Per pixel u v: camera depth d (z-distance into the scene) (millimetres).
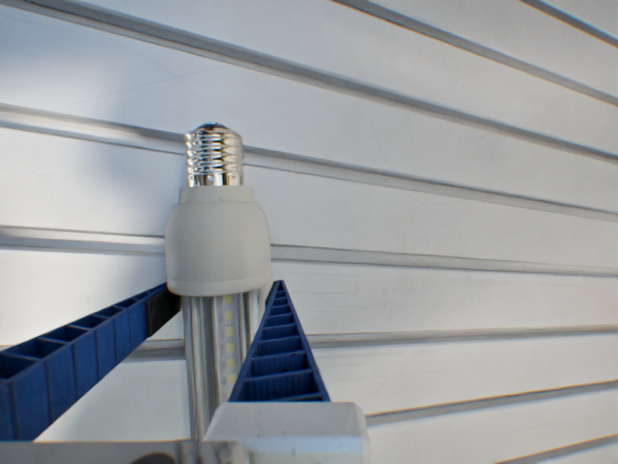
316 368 80
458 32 238
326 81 212
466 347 247
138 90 164
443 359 240
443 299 238
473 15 242
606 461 315
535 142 287
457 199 241
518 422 270
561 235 284
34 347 99
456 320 243
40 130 160
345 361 210
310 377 79
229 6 179
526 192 267
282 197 193
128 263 165
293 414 59
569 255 288
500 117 254
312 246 200
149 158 167
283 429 55
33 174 150
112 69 160
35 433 82
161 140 180
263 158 200
